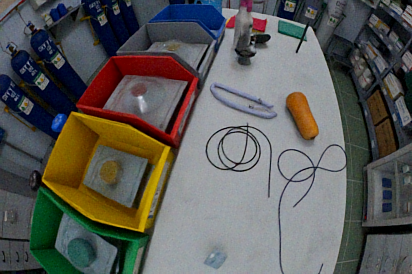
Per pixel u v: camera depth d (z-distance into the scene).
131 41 0.394
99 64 1.905
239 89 0.438
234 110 0.408
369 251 0.702
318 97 0.430
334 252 0.243
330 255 0.242
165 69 0.364
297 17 1.652
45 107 1.177
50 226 0.209
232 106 0.403
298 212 0.296
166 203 0.312
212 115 0.402
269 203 0.308
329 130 0.380
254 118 0.397
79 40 1.383
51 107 1.296
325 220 0.281
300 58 0.513
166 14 0.510
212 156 0.356
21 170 0.922
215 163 0.349
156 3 1.894
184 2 1.740
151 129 0.292
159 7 1.964
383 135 1.070
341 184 0.314
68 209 0.196
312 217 0.288
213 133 0.380
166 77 0.391
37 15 0.631
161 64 0.350
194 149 0.364
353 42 1.531
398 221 0.523
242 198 0.315
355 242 0.886
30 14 0.538
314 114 0.402
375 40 1.185
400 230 0.675
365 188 1.051
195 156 0.356
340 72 1.790
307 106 0.353
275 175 0.334
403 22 0.516
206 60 0.402
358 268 0.739
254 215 0.299
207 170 0.342
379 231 0.875
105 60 1.957
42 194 0.200
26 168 0.999
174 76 0.382
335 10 1.158
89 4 1.096
